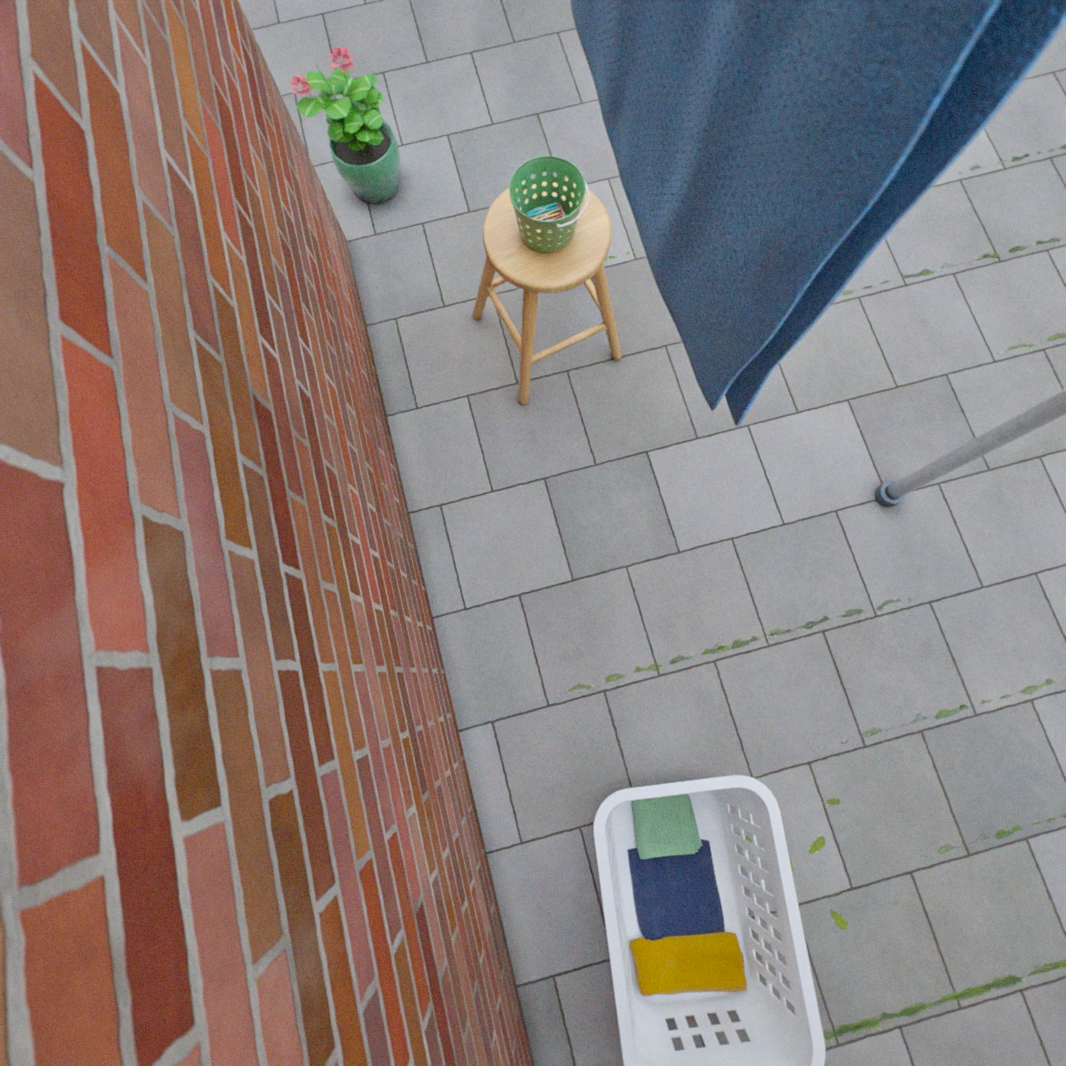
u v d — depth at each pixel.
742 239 0.440
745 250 0.439
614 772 1.572
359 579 1.002
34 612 0.323
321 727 0.676
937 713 1.588
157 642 0.422
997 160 1.945
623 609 1.661
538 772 1.575
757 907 1.389
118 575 0.399
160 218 0.605
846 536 1.693
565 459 1.756
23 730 0.298
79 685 0.341
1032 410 1.181
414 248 1.914
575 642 1.644
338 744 0.714
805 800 1.549
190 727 0.434
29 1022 0.263
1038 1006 1.443
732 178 0.438
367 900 0.678
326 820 0.625
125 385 0.466
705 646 1.636
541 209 1.375
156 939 0.349
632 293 1.866
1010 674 1.607
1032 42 0.241
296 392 0.921
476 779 1.574
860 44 0.281
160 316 0.551
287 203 1.202
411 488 1.745
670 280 0.601
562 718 1.602
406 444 1.774
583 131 1.997
